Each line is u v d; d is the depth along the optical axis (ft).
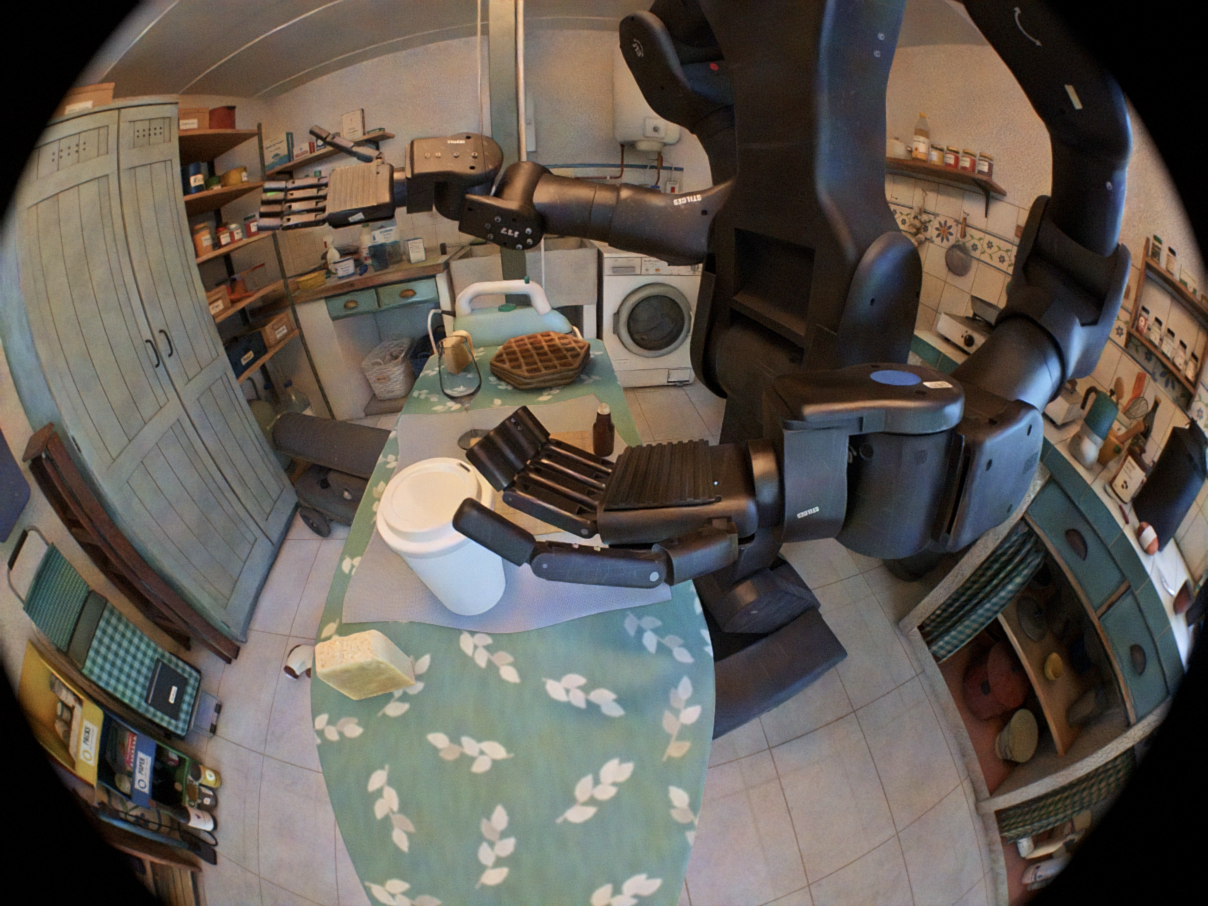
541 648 0.964
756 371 1.199
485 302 6.194
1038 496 1.714
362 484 3.938
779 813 2.077
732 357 1.306
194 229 2.702
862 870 1.280
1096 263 0.292
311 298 5.379
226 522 3.260
